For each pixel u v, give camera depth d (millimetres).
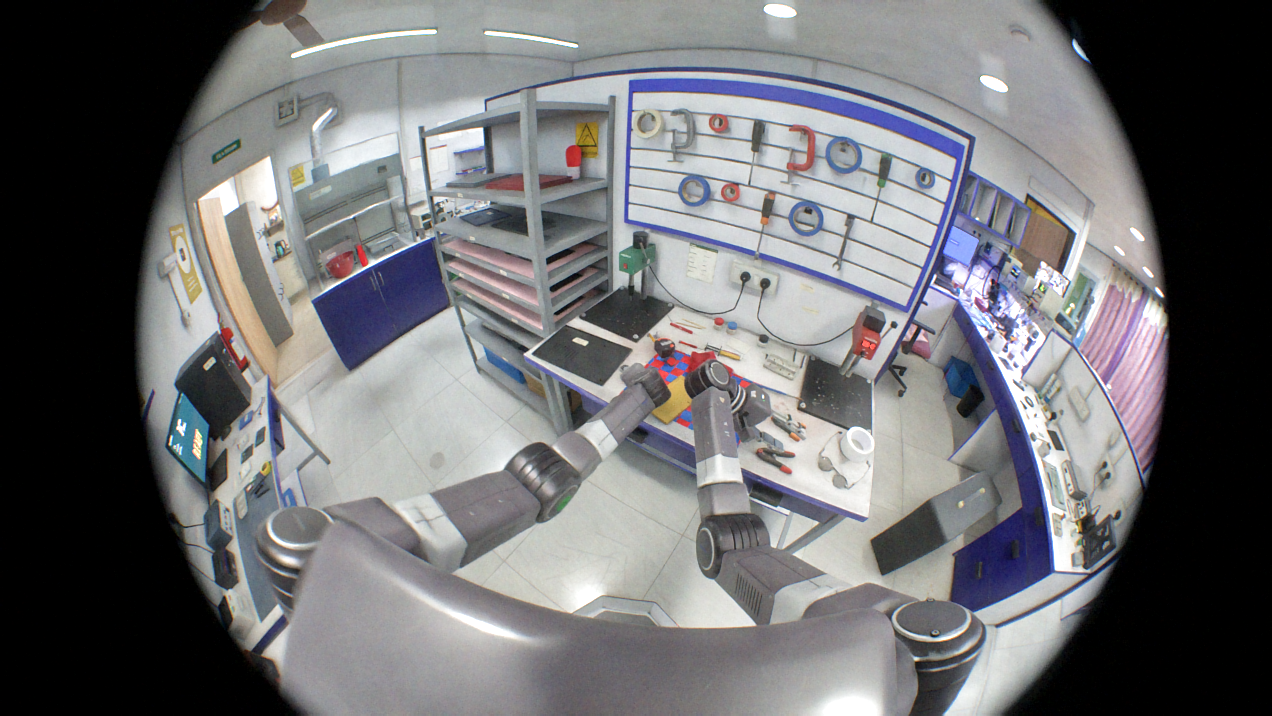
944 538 692
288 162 1018
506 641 67
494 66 2318
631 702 54
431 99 1969
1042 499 459
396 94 1627
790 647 69
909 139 569
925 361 2412
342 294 1609
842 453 770
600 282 1414
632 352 1091
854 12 868
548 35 1958
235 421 492
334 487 1082
